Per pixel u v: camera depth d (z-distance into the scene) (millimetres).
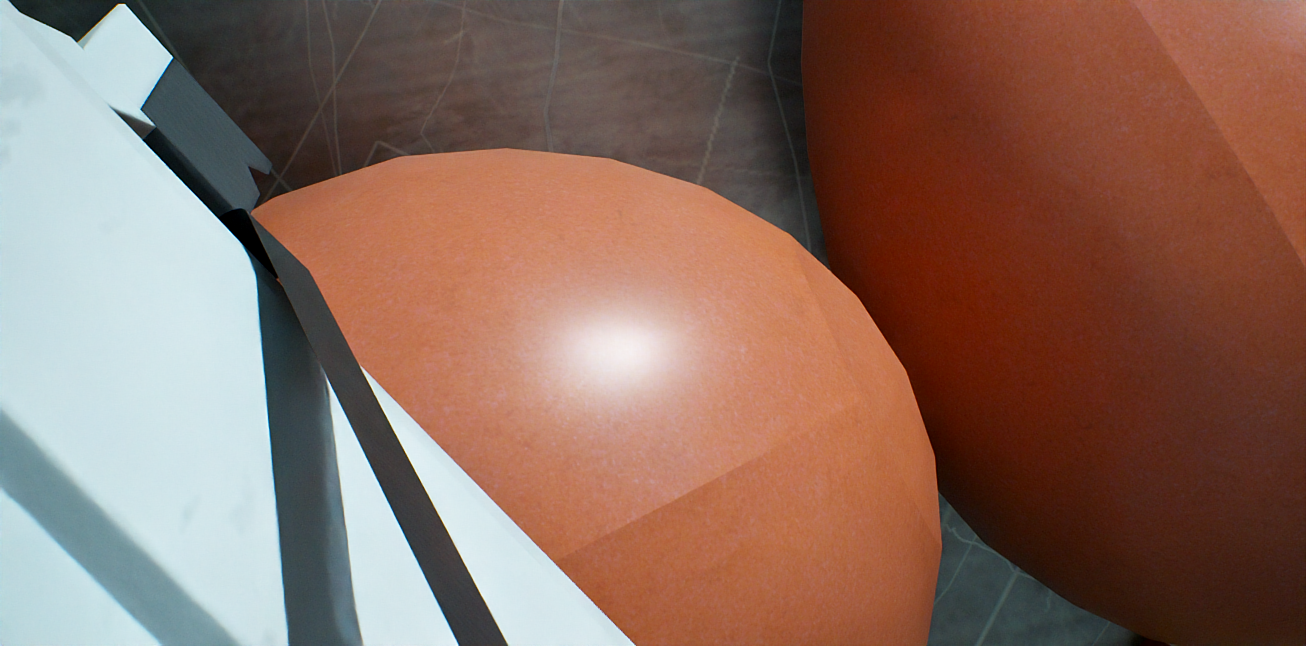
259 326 129
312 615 111
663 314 174
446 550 104
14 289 109
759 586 172
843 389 180
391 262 175
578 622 137
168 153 169
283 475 119
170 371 117
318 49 245
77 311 113
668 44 247
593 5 246
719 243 182
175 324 121
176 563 104
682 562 169
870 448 180
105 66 168
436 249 176
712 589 170
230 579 107
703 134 250
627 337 173
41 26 162
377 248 176
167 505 107
